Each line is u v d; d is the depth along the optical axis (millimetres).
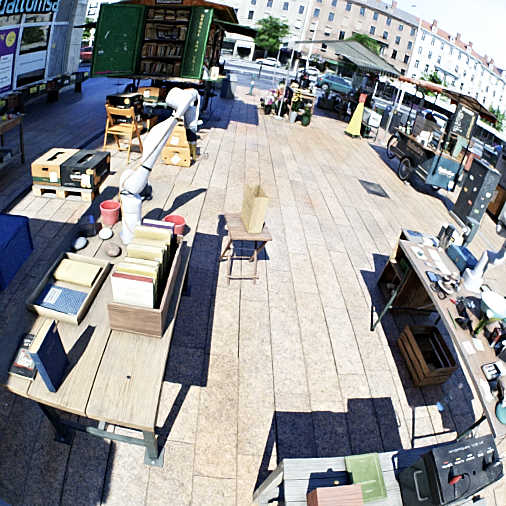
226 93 9550
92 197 3163
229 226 2370
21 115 3268
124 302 1020
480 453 766
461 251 2015
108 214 1526
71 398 813
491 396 1097
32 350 693
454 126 4595
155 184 2036
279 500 1161
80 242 1365
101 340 1020
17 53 5446
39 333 742
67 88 8871
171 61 4884
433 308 2636
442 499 642
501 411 997
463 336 1413
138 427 824
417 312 2653
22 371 809
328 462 964
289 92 8880
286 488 867
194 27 4275
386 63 7367
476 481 672
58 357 828
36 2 4775
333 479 909
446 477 703
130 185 1306
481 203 4464
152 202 1839
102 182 3377
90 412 798
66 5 6591
